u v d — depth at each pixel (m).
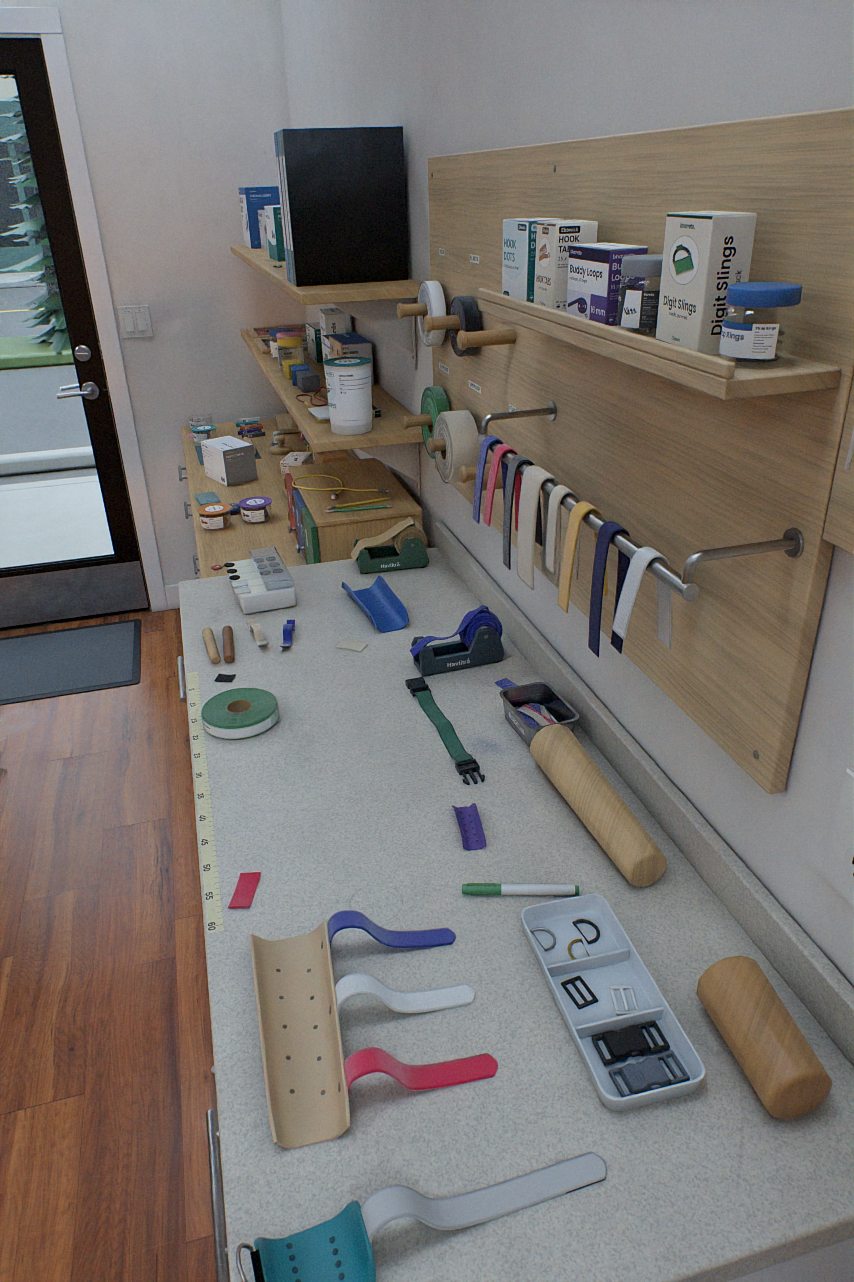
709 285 0.733
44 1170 1.666
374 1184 0.733
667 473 0.975
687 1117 0.777
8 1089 1.819
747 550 0.768
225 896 1.036
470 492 1.684
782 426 0.775
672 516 0.978
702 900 1.007
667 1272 0.668
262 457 3.071
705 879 1.028
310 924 0.993
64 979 2.068
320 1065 0.830
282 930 0.986
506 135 1.315
